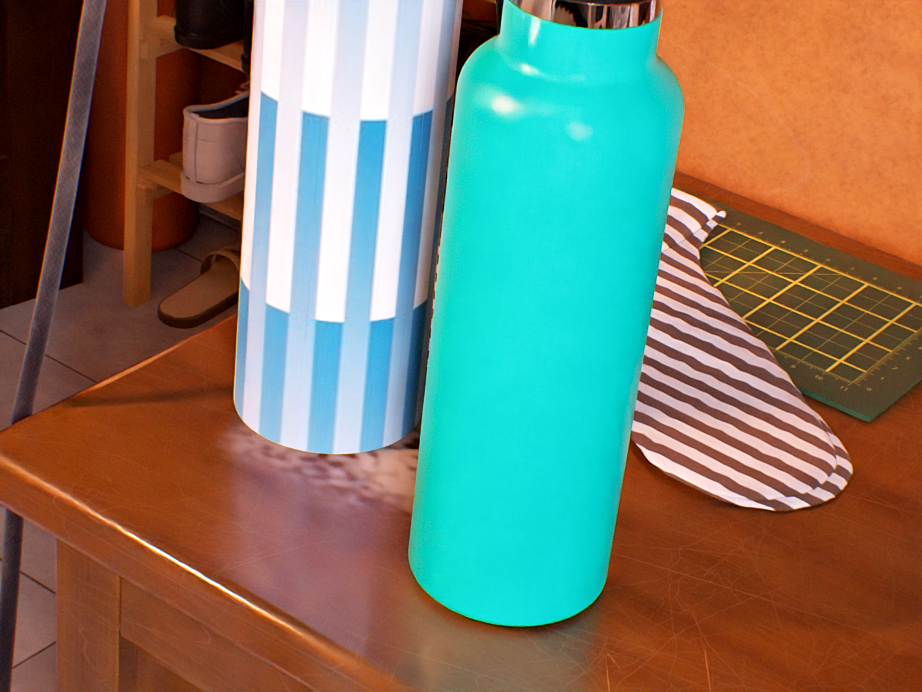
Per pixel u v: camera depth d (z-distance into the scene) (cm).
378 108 71.7
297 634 69.6
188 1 234.4
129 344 255.1
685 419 83.2
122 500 75.0
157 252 276.9
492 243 63.5
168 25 242.9
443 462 68.5
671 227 96.9
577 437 66.7
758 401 85.0
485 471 67.4
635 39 61.2
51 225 75.3
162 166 253.8
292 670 70.3
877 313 93.3
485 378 65.8
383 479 78.0
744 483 79.5
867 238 102.9
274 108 72.8
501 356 65.1
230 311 264.9
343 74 70.9
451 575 70.1
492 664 68.9
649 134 61.8
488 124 62.0
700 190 103.7
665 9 105.4
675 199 98.6
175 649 77.2
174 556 72.6
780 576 75.0
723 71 104.6
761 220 100.7
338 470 78.2
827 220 104.0
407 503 76.7
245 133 246.4
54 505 75.5
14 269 256.4
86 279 268.4
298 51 71.0
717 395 85.1
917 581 75.6
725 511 78.4
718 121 105.9
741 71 103.9
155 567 73.0
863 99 100.2
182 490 76.0
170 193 273.1
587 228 62.6
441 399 67.7
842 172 102.4
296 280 75.4
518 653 69.6
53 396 242.8
